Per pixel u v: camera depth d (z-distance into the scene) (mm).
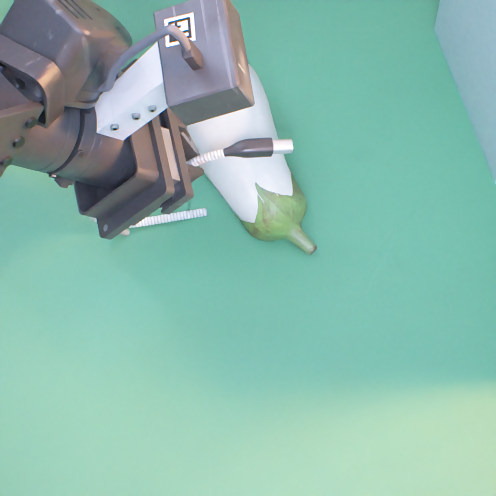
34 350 986
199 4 804
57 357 984
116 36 817
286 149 934
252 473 949
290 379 975
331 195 1031
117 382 976
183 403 969
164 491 945
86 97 822
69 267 1011
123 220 888
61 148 840
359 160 1042
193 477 948
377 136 1050
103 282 1006
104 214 894
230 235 1020
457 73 1054
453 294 998
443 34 1063
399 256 1011
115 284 1006
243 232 1020
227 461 952
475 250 1012
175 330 991
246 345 986
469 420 961
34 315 997
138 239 1019
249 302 998
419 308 995
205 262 1011
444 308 994
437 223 1021
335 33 1087
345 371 977
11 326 994
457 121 1054
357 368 977
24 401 972
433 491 942
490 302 996
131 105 825
